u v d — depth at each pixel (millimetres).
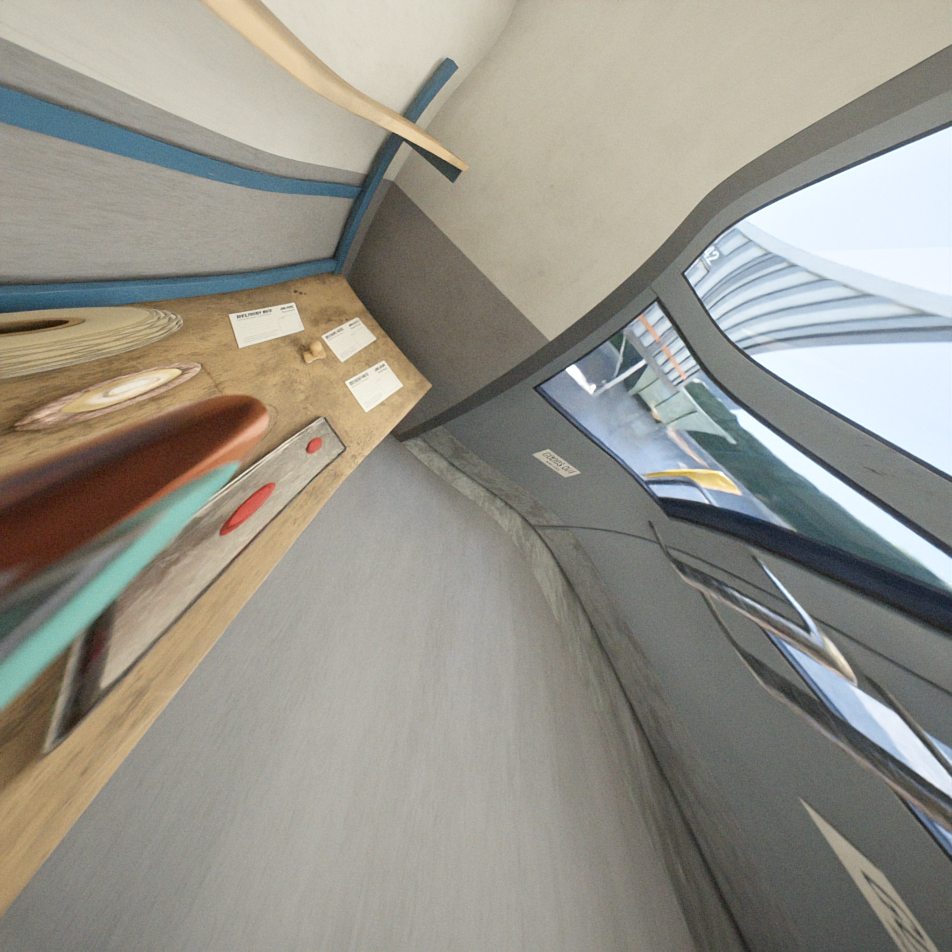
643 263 433
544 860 697
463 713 665
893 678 556
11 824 195
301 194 371
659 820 891
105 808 479
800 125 286
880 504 470
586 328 514
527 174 483
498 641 751
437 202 584
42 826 196
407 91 392
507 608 797
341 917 540
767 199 381
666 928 818
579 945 702
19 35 196
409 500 795
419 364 760
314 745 548
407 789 595
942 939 669
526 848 683
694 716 822
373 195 605
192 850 494
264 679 537
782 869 806
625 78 339
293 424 304
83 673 205
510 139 475
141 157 225
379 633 614
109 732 205
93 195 243
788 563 561
